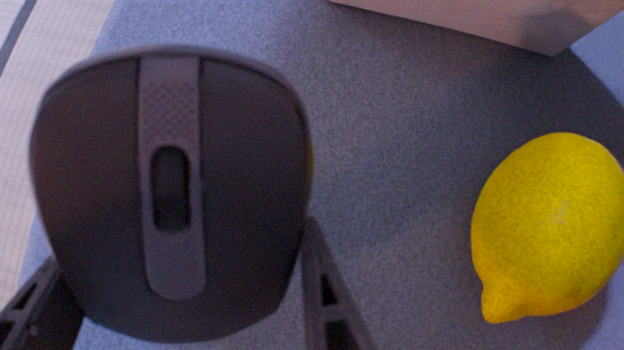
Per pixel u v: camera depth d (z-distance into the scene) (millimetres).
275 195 81
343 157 194
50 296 88
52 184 67
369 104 204
